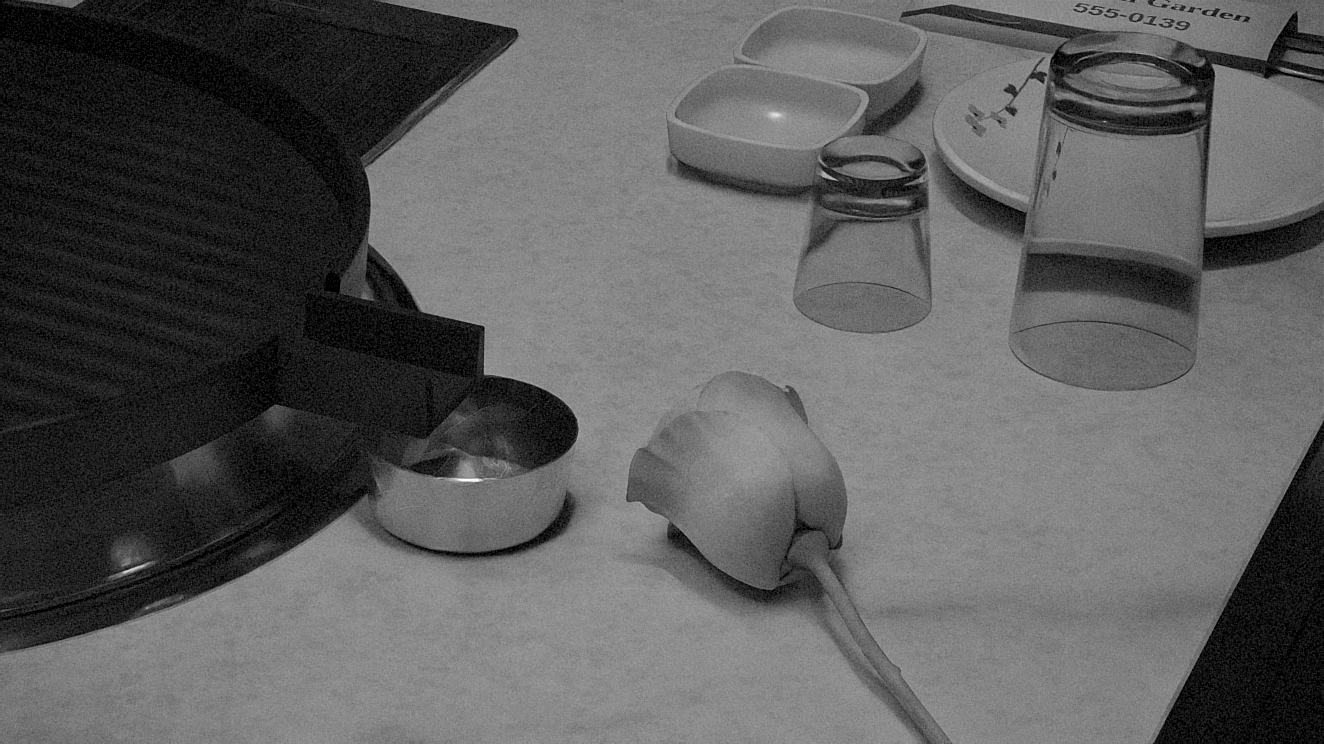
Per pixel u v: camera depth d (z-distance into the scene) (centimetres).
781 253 130.4
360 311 113.9
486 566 110.6
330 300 114.2
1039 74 141.4
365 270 119.4
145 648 106.0
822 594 110.0
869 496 115.3
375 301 124.1
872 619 108.8
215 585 108.8
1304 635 175.5
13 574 106.8
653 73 144.1
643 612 108.7
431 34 146.4
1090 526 114.2
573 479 115.5
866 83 138.0
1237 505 115.7
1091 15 147.3
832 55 144.3
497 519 110.2
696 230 131.7
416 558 110.9
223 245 119.7
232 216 121.9
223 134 127.2
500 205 133.0
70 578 107.5
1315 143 137.0
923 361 123.5
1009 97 140.0
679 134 134.3
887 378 122.3
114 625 106.8
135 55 131.2
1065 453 118.2
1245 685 171.4
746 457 107.6
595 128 139.2
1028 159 136.9
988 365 123.4
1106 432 119.6
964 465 117.3
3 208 120.8
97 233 119.8
